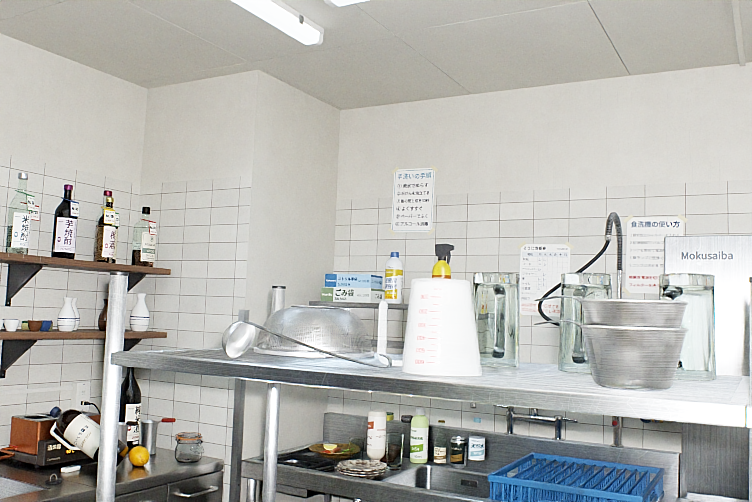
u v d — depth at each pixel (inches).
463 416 120.92
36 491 87.35
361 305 119.99
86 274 117.75
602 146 113.97
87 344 117.72
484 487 112.27
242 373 38.83
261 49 108.00
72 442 100.03
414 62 111.18
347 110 138.66
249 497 110.44
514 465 102.09
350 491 101.12
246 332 43.81
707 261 81.58
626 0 86.22
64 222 105.29
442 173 127.37
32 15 97.36
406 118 132.08
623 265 110.58
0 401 103.93
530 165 119.55
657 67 108.52
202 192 120.57
